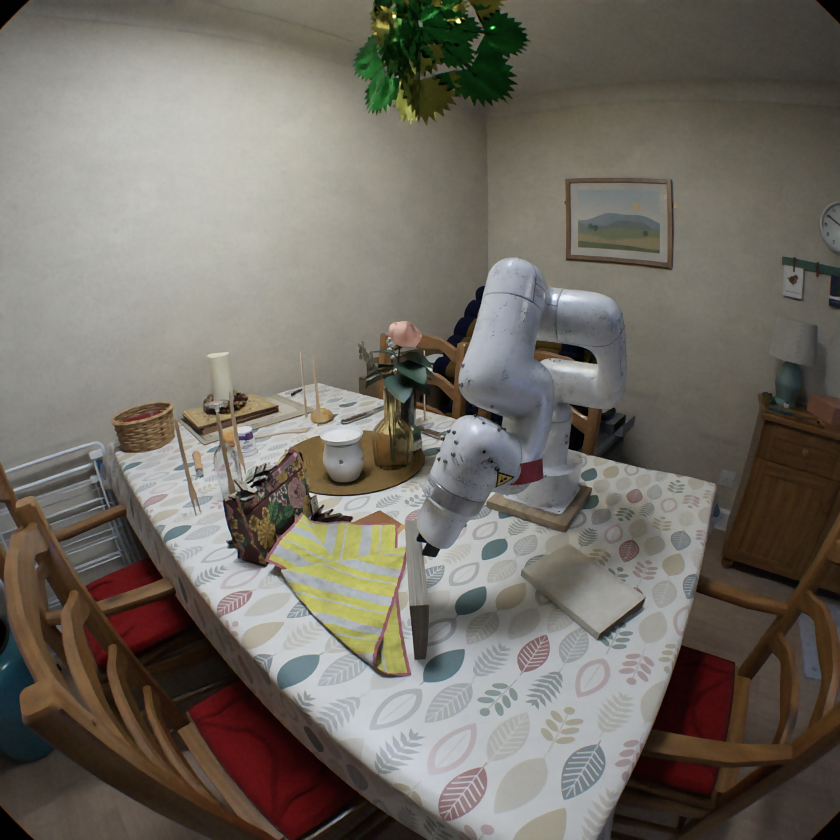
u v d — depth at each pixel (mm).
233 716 598
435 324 2293
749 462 1518
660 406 2005
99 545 1169
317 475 949
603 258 1989
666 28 916
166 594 715
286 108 1303
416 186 1935
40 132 678
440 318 2312
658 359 1952
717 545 1724
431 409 1486
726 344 1664
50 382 957
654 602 526
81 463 1088
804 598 511
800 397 1426
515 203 2264
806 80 856
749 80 1048
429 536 490
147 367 1227
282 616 531
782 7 563
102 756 167
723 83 1156
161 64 872
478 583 612
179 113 1009
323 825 431
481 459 453
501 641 496
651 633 469
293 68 1245
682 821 486
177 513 765
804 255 1238
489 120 2172
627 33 1032
